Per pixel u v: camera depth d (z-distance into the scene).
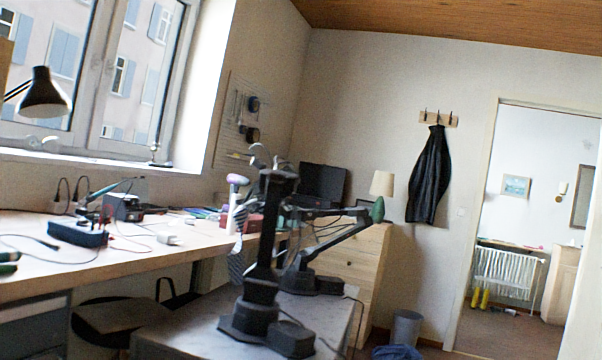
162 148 2.262
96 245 0.991
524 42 2.817
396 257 3.154
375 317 3.181
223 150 2.431
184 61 2.298
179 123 2.344
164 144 2.273
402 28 3.098
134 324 1.145
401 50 3.217
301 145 3.455
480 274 4.631
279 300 1.398
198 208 2.199
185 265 2.276
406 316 3.044
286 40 3.033
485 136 2.964
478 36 2.918
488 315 4.159
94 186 1.549
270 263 1.065
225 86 2.359
